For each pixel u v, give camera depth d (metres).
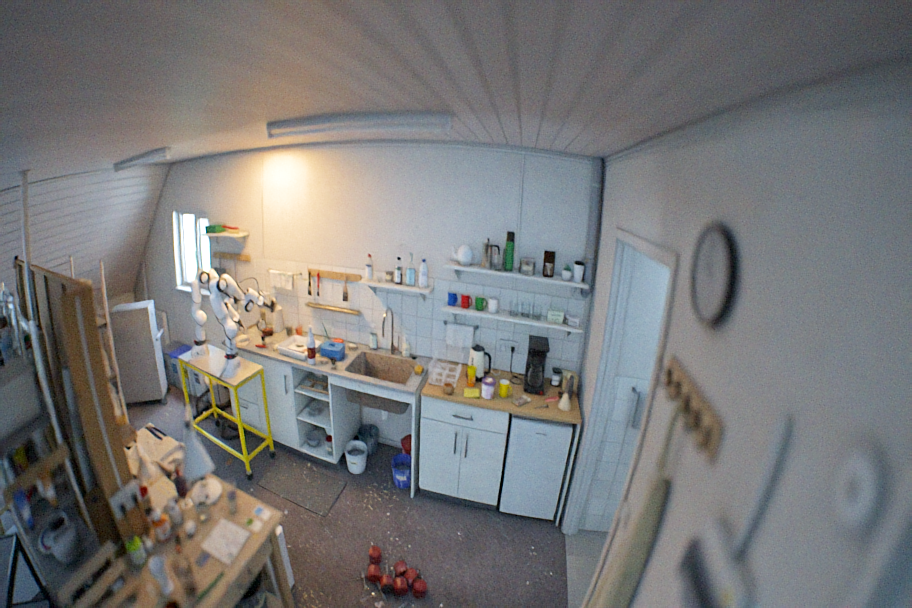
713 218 0.918
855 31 0.156
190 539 1.315
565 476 2.772
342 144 3.136
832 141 0.346
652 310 2.262
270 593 1.941
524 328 3.111
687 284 1.110
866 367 0.270
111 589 0.873
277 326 3.590
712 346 0.892
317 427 3.647
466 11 0.629
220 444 3.009
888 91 0.154
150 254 4.207
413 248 3.202
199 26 0.556
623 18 0.519
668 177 1.313
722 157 0.842
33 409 0.714
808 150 0.431
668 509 1.021
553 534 2.745
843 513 0.250
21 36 0.197
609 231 2.403
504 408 2.676
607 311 2.290
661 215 1.400
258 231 3.580
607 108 1.176
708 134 0.915
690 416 0.959
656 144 1.453
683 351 1.102
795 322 0.501
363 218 3.254
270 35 0.701
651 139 1.482
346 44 0.823
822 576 0.274
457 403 2.783
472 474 2.899
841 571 0.228
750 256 0.702
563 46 0.728
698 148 1.011
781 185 0.549
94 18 0.330
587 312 2.947
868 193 0.259
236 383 2.741
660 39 0.543
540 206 2.857
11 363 0.681
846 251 0.335
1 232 1.474
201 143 2.447
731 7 0.333
